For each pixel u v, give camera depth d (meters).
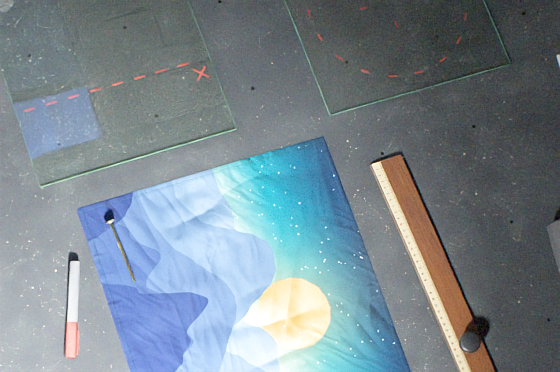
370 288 2.079
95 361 2.060
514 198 2.106
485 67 2.148
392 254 2.090
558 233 2.041
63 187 2.111
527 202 2.105
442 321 2.063
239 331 2.067
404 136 2.126
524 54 2.152
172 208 2.103
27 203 2.106
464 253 2.089
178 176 2.114
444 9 2.167
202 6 2.168
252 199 2.106
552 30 2.161
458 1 2.170
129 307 2.074
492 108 2.135
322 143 2.122
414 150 2.121
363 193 2.108
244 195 2.107
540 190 2.109
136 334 2.067
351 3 2.169
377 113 2.133
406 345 2.063
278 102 2.137
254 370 2.055
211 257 2.088
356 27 2.161
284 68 2.147
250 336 2.065
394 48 2.154
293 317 2.070
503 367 2.056
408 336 2.065
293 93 2.139
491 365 2.050
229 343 2.063
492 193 2.108
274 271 2.084
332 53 2.152
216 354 2.060
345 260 2.087
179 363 2.058
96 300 2.077
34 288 2.081
